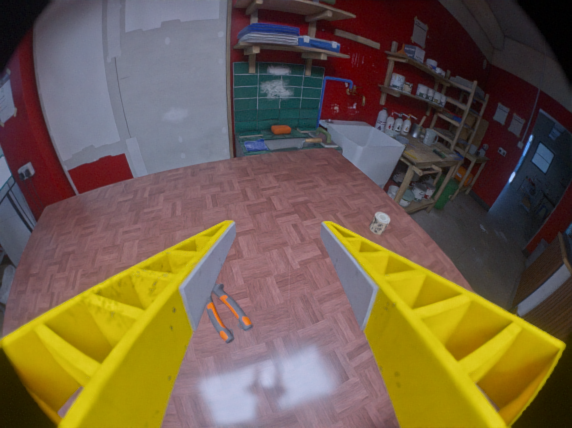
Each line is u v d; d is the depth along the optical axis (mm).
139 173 1084
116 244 435
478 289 1204
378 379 257
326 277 436
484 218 2070
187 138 1084
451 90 1543
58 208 495
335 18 764
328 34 932
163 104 884
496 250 1574
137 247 441
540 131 2052
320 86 1174
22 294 191
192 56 770
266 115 1206
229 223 92
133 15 454
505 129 1562
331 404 228
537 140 2274
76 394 114
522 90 985
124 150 941
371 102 1406
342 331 340
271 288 407
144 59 663
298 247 497
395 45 1037
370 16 863
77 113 630
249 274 429
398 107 1521
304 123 1341
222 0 595
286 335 332
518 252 1527
